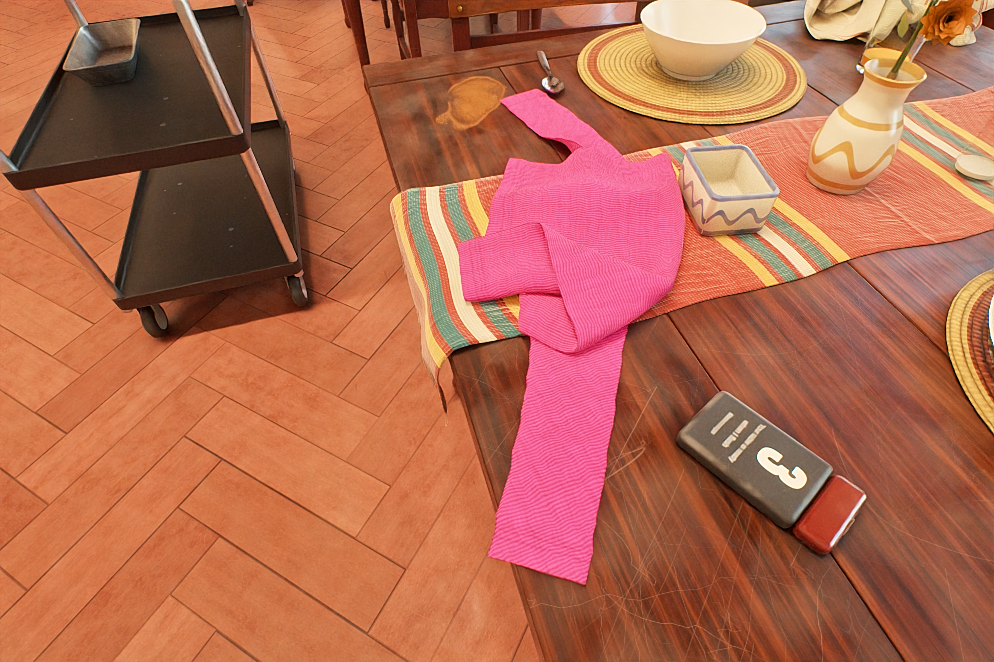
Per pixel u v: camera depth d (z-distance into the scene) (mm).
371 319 1425
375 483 1126
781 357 396
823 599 290
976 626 280
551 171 546
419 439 1191
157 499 1113
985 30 760
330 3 2930
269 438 1200
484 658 916
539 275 422
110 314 1456
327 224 1688
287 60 2472
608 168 528
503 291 423
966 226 484
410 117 634
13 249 1641
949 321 410
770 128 599
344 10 2636
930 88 654
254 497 1111
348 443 1188
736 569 301
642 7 1111
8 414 1255
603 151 571
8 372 1335
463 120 627
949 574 297
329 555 1033
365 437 1197
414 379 1296
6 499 1120
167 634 950
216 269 1344
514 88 677
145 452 1184
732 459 327
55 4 3007
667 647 277
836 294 436
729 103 632
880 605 288
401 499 1102
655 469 341
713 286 442
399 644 933
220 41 1401
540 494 328
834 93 651
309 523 1074
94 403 1270
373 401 1258
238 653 929
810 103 637
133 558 1036
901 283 442
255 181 1138
